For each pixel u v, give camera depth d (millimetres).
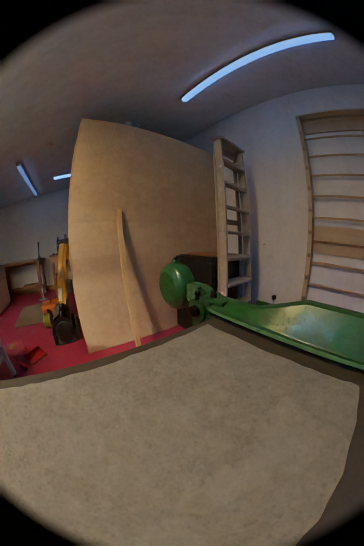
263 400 194
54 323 1337
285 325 322
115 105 1107
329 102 694
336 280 1204
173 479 89
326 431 111
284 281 1648
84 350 1396
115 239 1399
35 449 67
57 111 782
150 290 1729
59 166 1977
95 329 1389
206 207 2038
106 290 1420
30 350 1094
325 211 1185
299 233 1440
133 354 309
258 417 166
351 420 106
